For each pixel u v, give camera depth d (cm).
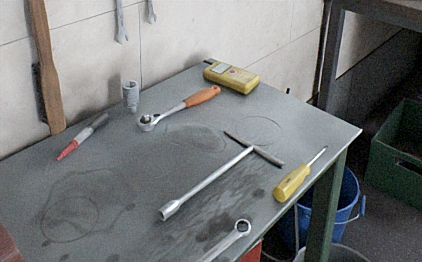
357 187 142.7
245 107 89.2
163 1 93.0
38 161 73.1
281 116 86.7
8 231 60.2
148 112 86.7
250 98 92.3
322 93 159.8
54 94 73.6
